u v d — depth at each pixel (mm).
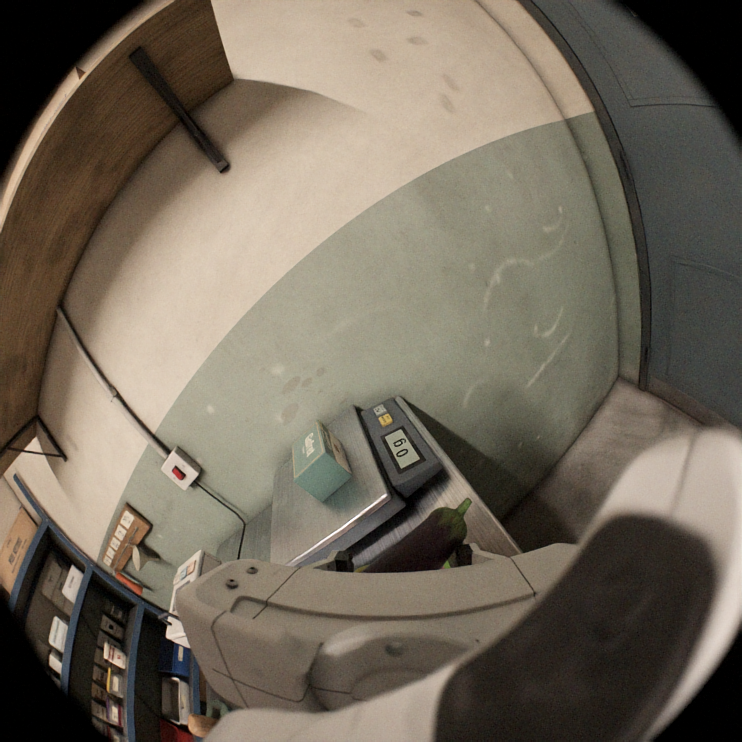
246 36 157
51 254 126
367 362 547
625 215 489
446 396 642
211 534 586
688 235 261
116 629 377
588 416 977
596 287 702
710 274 232
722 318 234
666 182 235
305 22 179
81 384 321
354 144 372
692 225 224
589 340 780
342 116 338
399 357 565
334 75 286
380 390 580
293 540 351
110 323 325
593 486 800
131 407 402
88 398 340
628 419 832
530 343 674
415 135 390
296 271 440
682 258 332
